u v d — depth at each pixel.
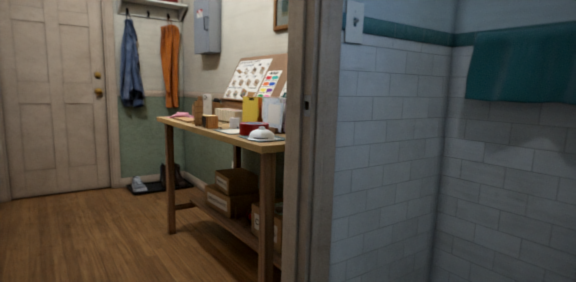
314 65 0.973
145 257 2.098
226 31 2.830
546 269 1.135
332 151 1.036
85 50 3.200
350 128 1.088
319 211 1.049
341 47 1.019
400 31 1.145
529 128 1.146
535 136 1.134
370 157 1.161
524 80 1.058
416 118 1.270
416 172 1.319
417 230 1.380
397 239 1.314
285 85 1.982
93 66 3.248
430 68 1.273
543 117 1.113
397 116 1.208
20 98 2.979
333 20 0.969
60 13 3.049
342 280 1.172
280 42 2.238
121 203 3.032
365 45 1.072
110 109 3.344
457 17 1.311
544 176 1.122
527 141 1.153
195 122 1.829
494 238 1.260
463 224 1.349
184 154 3.832
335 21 0.972
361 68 1.077
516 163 1.185
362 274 1.227
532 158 1.145
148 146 3.604
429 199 1.396
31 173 3.101
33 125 3.064
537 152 1.133
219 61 2.972
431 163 1.366
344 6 1.002
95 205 2.967
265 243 1.385
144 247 2.226
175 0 3.347
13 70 2.925
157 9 3.441
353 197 1.143
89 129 3.313
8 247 2.181
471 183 1.313
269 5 2.309
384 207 1.241
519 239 1.194
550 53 1.019
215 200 2.281
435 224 1.445
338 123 1.057
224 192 2.223
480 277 1.310
